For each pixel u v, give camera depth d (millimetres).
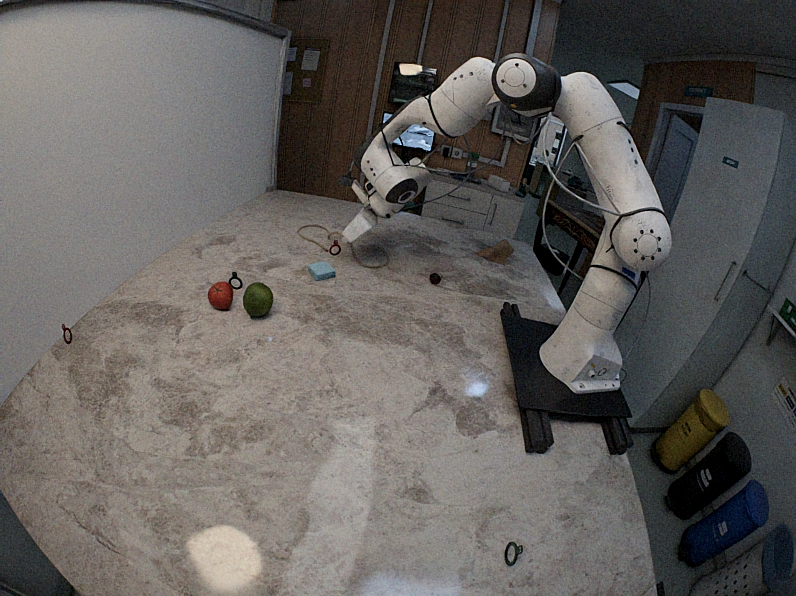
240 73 872
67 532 144
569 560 292
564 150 7820
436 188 2220
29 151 236
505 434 501
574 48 2571
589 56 2606
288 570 259
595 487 404
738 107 659
